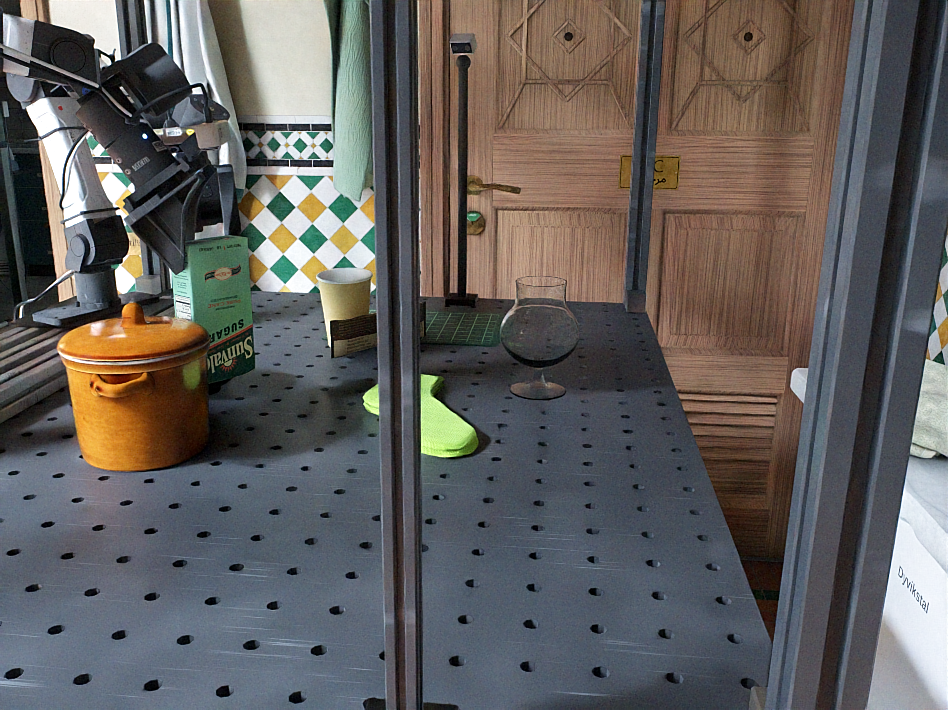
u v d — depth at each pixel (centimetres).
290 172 221.4
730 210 214.0
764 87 206.2
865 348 38.9
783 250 216.3
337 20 205.5
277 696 57.5
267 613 66.8
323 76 213.9
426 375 119.4
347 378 122.8
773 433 230.5
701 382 227.2
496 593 69.7
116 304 140.5
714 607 68.0
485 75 210.1
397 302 44.4
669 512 83.6
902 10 34.8
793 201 211.9
